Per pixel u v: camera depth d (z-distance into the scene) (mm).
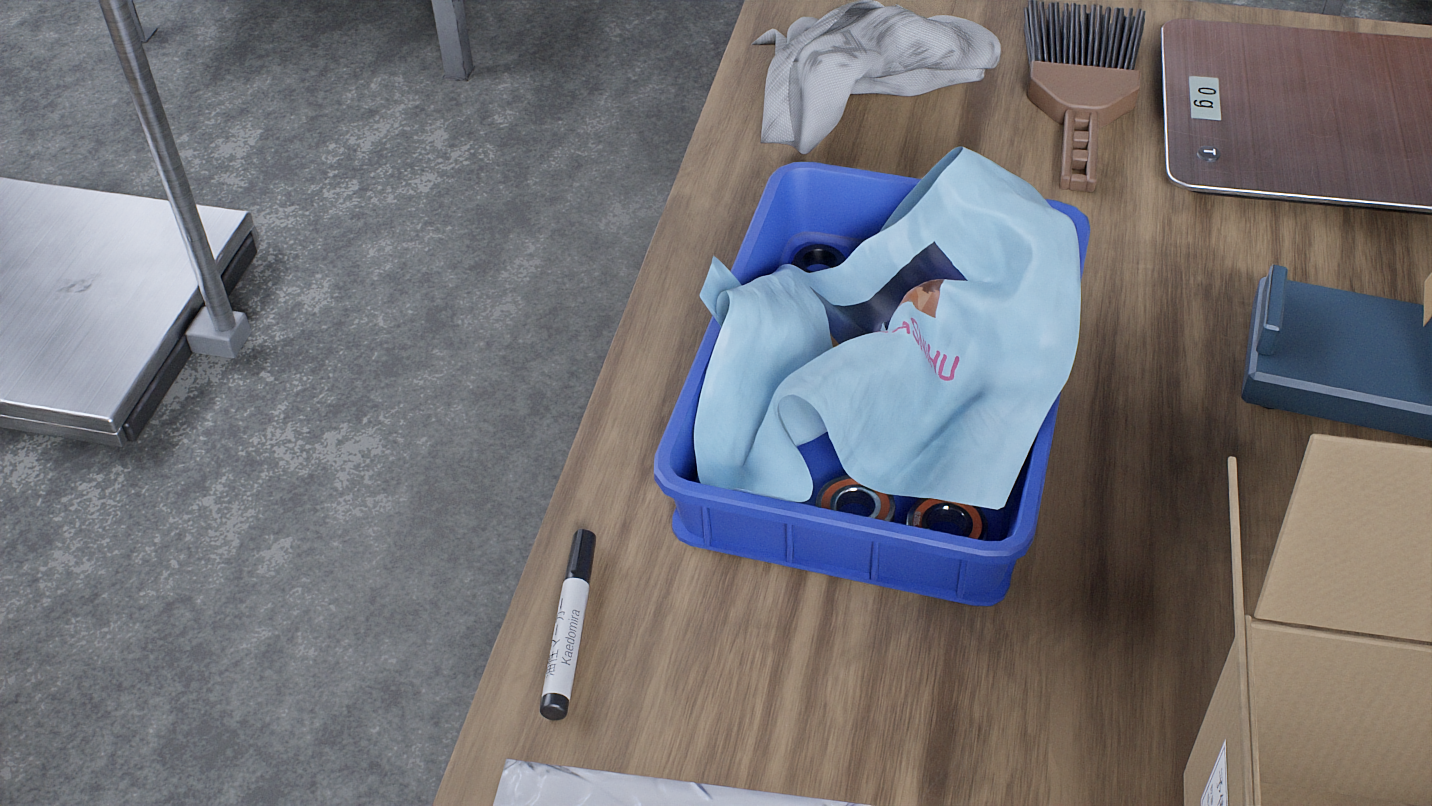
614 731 957
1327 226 1271
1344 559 781
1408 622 799
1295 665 831
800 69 1318
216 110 2803
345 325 2414
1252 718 771
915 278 1149
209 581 2079
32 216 2476
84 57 2924
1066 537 1055
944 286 1094
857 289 1188
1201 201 1295
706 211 1296
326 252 2533
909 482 1043
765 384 1074
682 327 1201
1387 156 1296
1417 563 774
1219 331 1189
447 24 2771
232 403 2303
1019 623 1007
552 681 962
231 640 2013
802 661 990
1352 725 861
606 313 2424
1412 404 1086
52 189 2523
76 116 2797
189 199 2149
